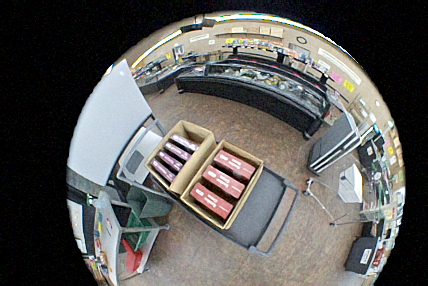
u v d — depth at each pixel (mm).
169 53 2506
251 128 1734
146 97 2468
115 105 299
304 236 1246
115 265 276
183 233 1245
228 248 1213
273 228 1291
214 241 1235
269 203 577
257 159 476
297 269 1092
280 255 1179
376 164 980
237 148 488
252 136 1681
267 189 599
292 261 1141
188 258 1144
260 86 1330
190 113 1865
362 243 768
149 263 1035
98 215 373
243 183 571
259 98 1587
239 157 555
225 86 1626
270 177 619
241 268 1131
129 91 349
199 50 2677
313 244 1199
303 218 1323
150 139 1414
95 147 279
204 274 1084
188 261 1130
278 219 1324
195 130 532
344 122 702
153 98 2313
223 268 1126
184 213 1323
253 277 1086
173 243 1193
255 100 1678
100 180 455
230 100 1993
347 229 1216
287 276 1066
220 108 1896
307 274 1041
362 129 1895
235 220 549
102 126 272
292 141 1690
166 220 1280
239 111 1869
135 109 567
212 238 1245
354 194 603
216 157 493
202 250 1192
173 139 489
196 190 448
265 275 1091
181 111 1903
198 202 562
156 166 443
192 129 538
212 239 1241
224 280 1067
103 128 297
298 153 1622
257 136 1685
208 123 1760
